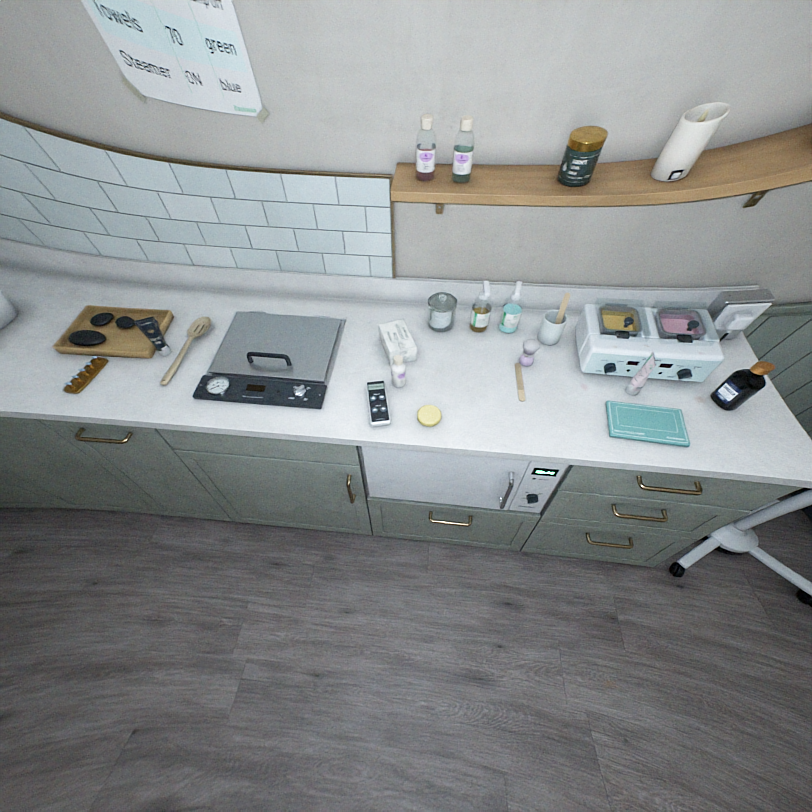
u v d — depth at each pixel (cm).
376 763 146.0
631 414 118.4
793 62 101.4
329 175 118.8
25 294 152.7
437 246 132.9
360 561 183.3
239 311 147.8
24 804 151.3
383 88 103.5
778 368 158.3
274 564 183.5
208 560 185.1
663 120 104.9
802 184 115.8
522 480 127.4
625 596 173.8
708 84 101.6
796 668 164.5
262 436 120.9
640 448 113.4
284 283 149.0
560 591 175.0
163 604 175.5
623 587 175.7
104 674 164.0
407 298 148.0
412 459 124.0
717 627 168.8
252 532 191.9
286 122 111.3
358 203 124.2
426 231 129.5
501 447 114.4
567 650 163.0
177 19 102.7
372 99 105.3
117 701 159.5
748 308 125.2
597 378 127.7
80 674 164.9
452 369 131.1
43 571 185.9
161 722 155.1
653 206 118.0
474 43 96.9
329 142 113.4
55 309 149.0
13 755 156.9
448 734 149.5
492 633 166.5
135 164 125.0
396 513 158.0
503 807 141.4
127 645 168.2
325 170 118.9
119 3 104.1
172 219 136.3
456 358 133.7
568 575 178.6
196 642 167.3
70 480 165.1
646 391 124.4
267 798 143.7
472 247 131.9
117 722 156.6
